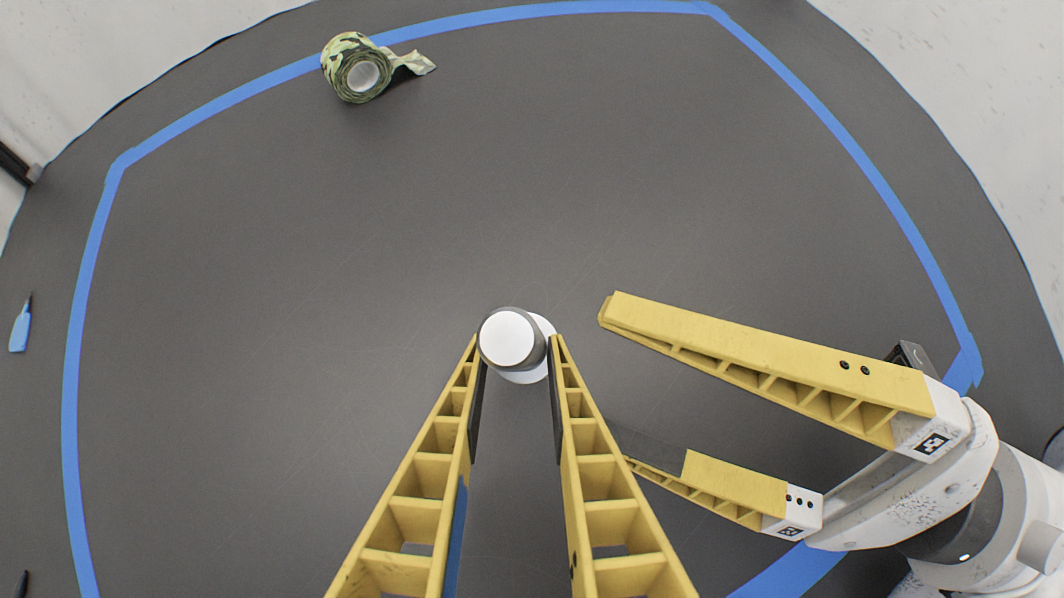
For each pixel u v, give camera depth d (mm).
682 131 295
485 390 201
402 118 288
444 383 201
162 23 302
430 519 66
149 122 309
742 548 163
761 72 361
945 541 61
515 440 190
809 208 270
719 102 321
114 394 171
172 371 187
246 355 199
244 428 179
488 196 255
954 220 295
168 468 158
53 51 185
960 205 312
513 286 227
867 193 289
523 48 340
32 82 182
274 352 201
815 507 113
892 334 222
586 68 328
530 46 342
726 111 315
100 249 225
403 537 70
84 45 226
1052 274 227
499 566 160
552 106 299
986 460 51
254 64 343
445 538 58
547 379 205
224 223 240
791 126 318
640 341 98
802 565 153
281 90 313
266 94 312
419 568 52
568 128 287
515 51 336
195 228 238
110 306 201
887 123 363
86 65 253
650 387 204
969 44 268
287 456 176
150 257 224
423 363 205
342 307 217
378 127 284
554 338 136
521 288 227
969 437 57
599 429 90
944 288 246
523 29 359
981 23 224
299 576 145
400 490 70
